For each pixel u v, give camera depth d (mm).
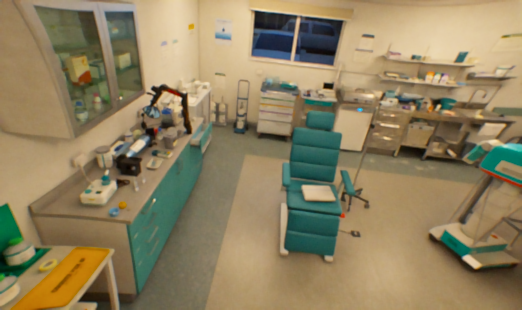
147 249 2186
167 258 2593
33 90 1456
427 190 4083
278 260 2700
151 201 2137
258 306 2281
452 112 4648
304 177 3004
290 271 2605
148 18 2901
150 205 2055
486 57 4597
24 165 1705
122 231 1842
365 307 2382
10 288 1460
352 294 2469
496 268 2987
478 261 2854
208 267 2552
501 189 2731
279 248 2830
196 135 3173
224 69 4969
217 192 3519
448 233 3003
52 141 1848
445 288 2674
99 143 2325
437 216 3575
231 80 5055
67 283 1541
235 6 4471
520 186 2567
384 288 2562
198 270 2514
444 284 2708
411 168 4621
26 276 1592
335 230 2595
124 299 2201
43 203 1844
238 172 3969
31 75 1418
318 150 2940
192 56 4533
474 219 2917
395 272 2731
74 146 2040
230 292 2362
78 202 1897
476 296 2682
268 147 4747
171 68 3693
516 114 4983
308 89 4655
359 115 4594
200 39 4756
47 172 1850
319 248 2623
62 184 1959
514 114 4984
